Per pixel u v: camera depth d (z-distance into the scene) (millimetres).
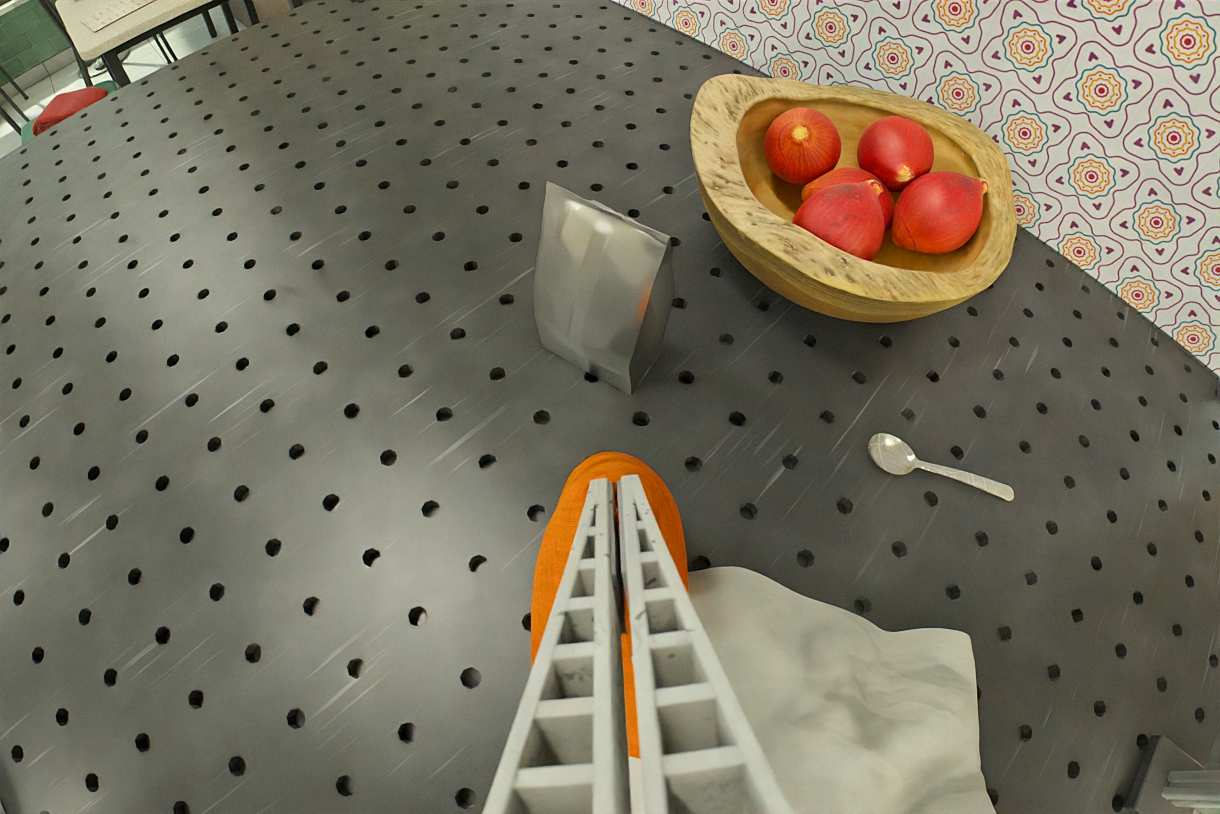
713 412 416
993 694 301
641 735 60
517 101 632
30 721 219
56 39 2185
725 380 434
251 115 598
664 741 67
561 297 362
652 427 405
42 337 389
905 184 465
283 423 377
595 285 344
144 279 440
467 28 738
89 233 467
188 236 475
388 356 420
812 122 462
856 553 359
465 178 546
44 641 252
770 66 700
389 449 376
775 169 494
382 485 360
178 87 631
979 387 448
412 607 315
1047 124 496
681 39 757
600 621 82
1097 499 389
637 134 609
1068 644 319
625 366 390
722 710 63
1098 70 429
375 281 461
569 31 747
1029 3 441
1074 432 427
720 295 483
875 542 364
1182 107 388
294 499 345
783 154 473
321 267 479
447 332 438
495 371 427
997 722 289
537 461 382
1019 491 391
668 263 339
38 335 390
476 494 364
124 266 446
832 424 417
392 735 268
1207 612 327
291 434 373
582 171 564
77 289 424
